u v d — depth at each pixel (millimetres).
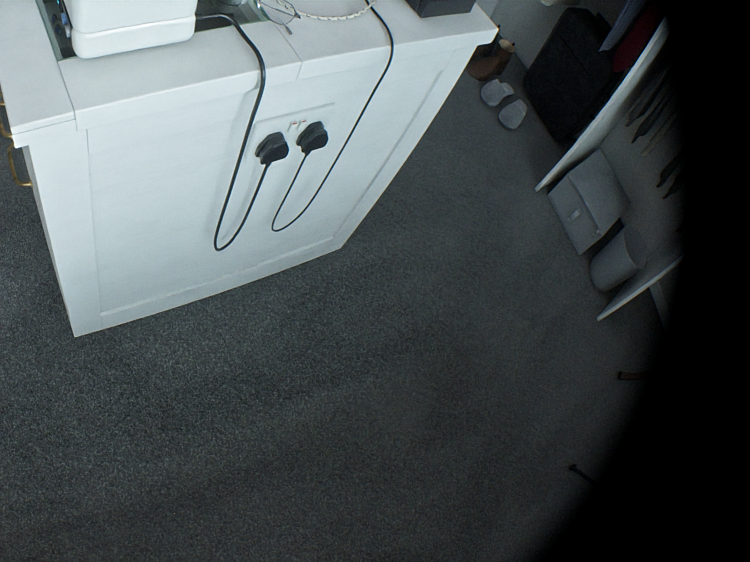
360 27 650
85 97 574
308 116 744
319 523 1043
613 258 1212
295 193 981
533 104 1777
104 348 1331
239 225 1018
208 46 619
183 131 696
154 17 564
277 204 995
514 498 971
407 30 653
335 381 1257
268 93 668
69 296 1029
